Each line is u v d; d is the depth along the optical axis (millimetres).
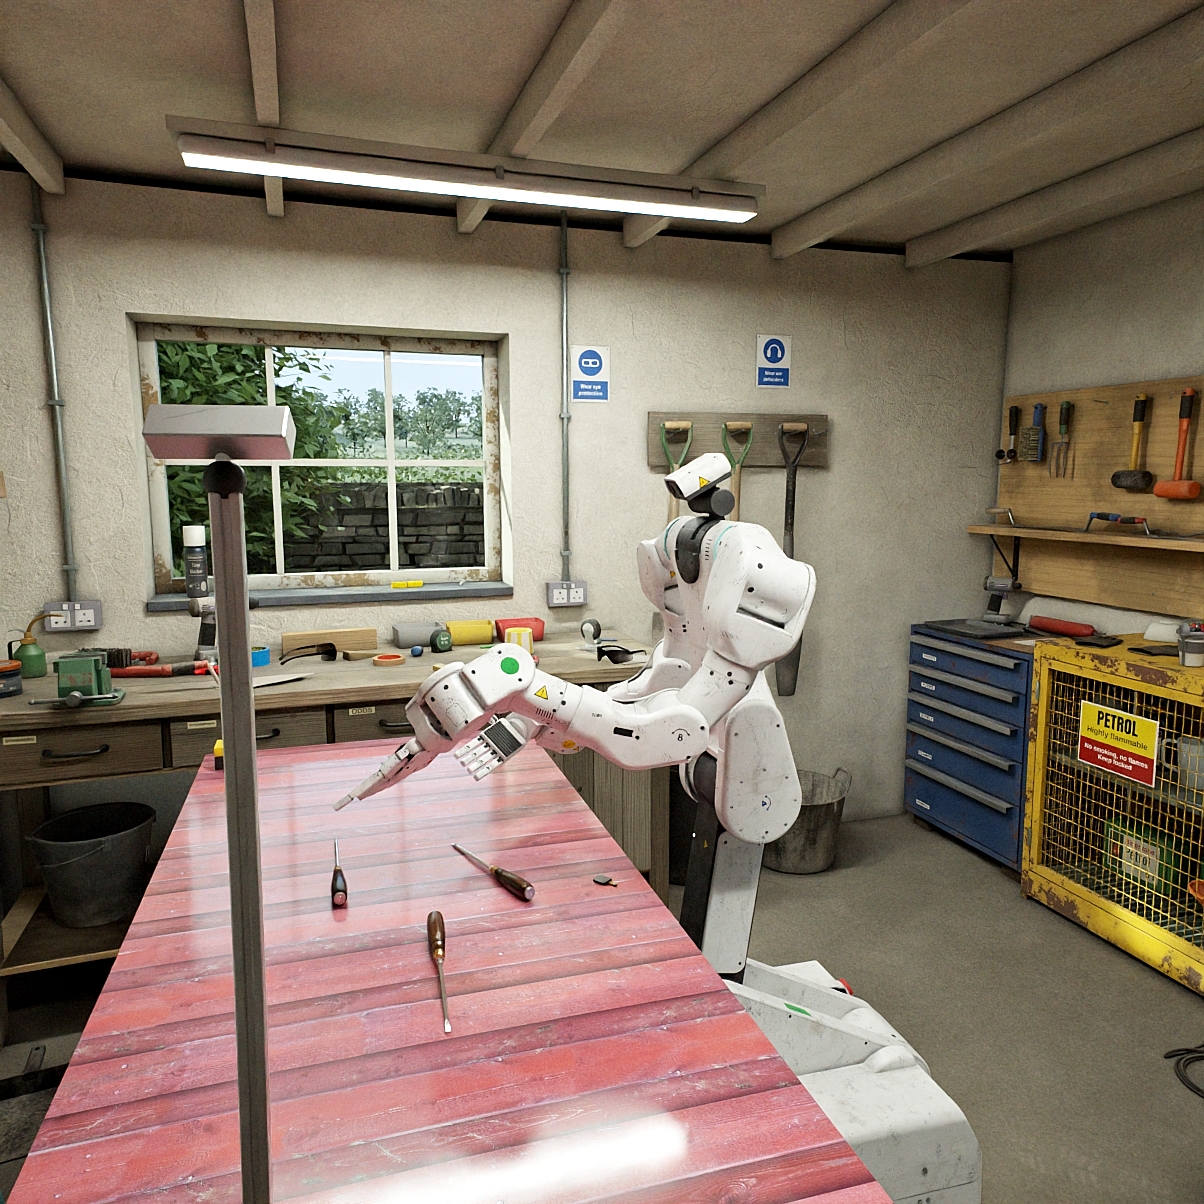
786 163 2699
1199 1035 2463
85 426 2807
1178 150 2542
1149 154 2623
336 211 2952
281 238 2912
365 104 2274
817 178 2838
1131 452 3203
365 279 3005
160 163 2726
